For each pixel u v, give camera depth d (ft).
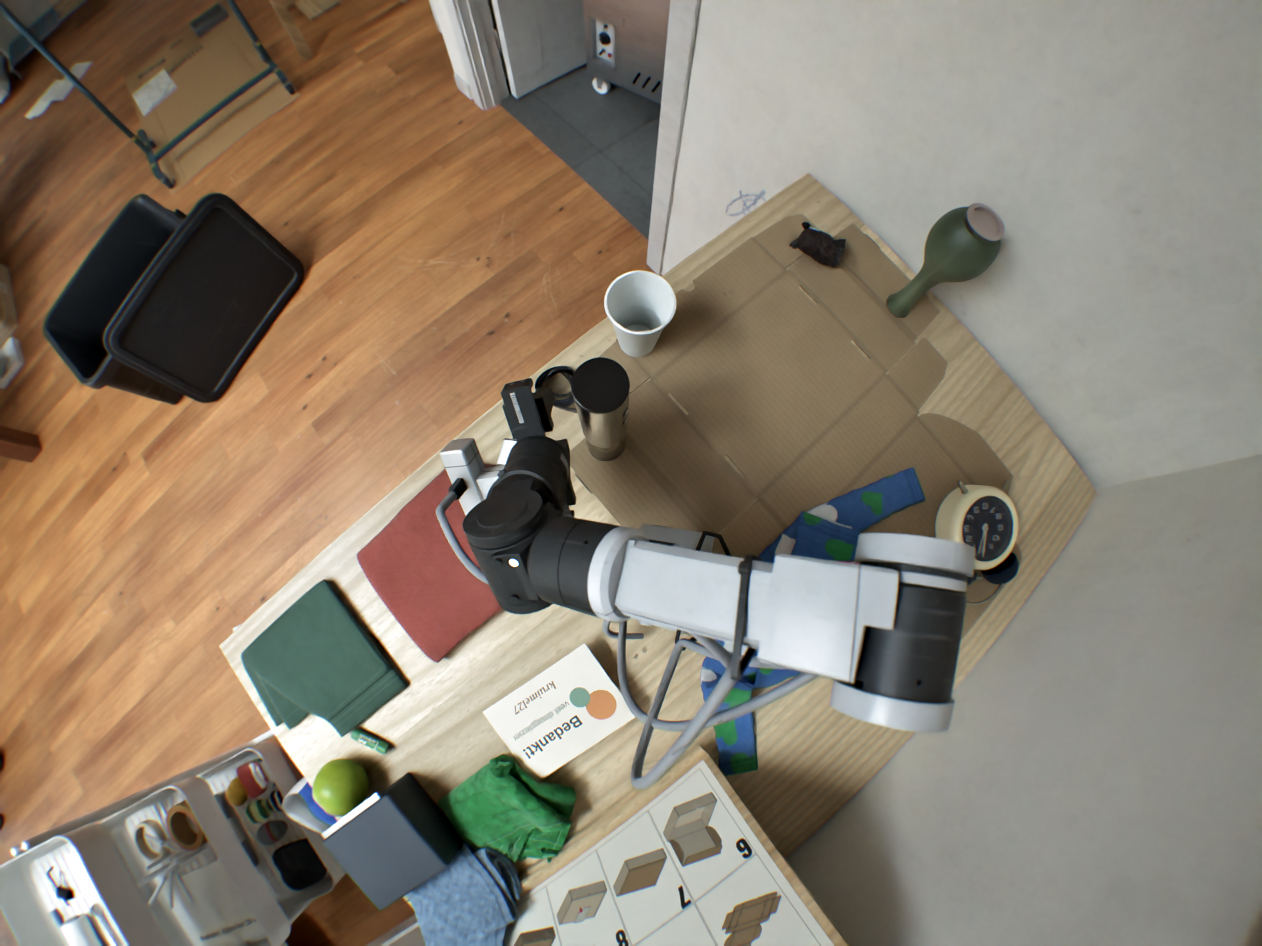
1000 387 2.249
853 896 1.386
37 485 4.454
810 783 1.870
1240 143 0.892
